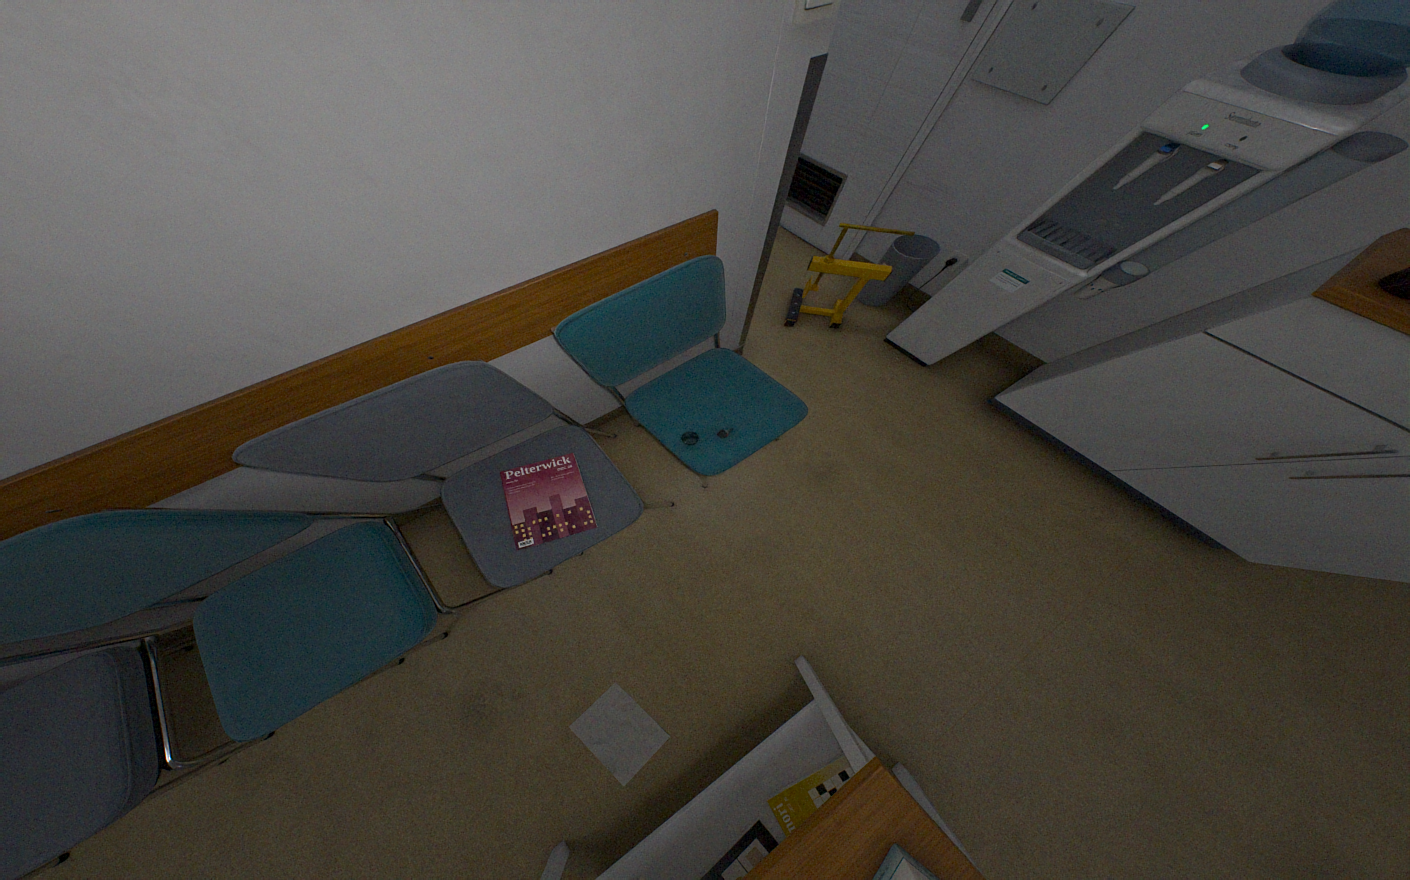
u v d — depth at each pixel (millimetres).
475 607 1038
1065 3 730
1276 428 762
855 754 617
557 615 1028
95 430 391
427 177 345
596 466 748
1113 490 1191
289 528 587
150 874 798
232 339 382
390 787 862
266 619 625
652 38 341
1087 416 1057
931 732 906
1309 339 641
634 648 990
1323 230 705
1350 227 681
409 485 918
